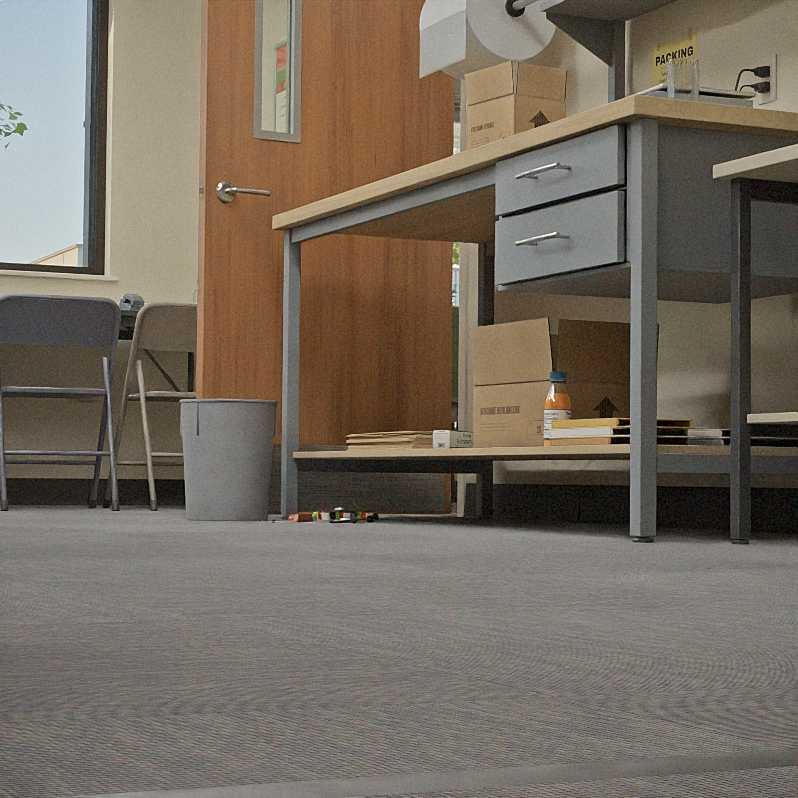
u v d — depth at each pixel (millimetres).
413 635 1492
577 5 5028
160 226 7871
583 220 3949
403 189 4763
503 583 2243
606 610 1798
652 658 1319
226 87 5703
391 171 6012
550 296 5589
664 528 4855
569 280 4085
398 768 810
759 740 908
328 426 5856
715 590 2141
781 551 3346
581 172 3962
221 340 5666
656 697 1083
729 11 4792
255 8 5763
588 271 3964
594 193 4002
